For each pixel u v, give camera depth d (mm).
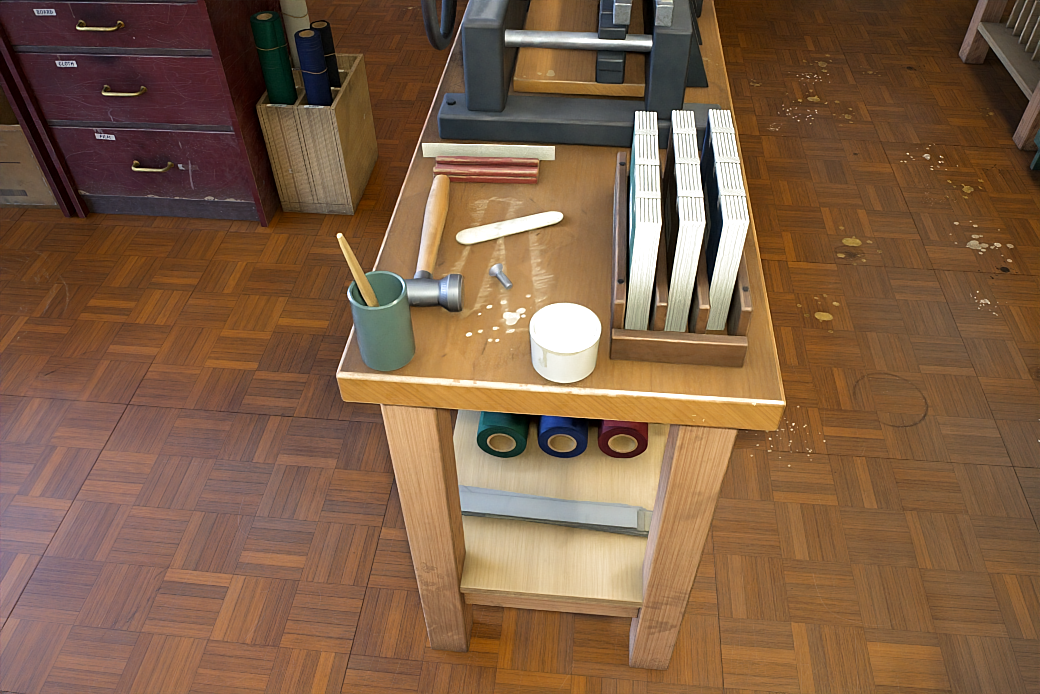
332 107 2001
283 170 2146
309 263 2087
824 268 2059
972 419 1702
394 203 2272
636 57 1200
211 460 1642
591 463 1351
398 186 2332
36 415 1729
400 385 831
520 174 1060
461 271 944
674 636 1237
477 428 1406
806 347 1859
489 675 1327
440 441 945
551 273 940
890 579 1442
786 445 1659
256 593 1433
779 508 1551
